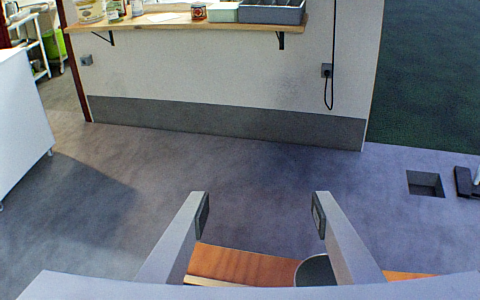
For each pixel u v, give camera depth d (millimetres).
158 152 2515
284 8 1698
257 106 2426
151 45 2350
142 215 2009
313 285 528
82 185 2244
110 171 2358
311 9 1941
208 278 581
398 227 1828
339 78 2148
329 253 142
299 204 2031
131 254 1774
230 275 585
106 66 2548
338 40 2008
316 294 66
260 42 2147
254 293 68
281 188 2151
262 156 2423
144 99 2626
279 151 2460
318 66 2140
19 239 1838
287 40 2094
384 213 1924
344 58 2063
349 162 2322
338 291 67
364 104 2203
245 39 2160
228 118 2532
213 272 591
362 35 1948
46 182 2279
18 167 2167
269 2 1948
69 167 2412
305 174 2247
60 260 1727
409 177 2255
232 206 2045
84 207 2071
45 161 2486
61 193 2182
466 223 1787
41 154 2399
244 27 1798
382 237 1783
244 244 1812
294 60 2159
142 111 2699
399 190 2069
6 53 2032
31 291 64
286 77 2242
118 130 2790
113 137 2709
